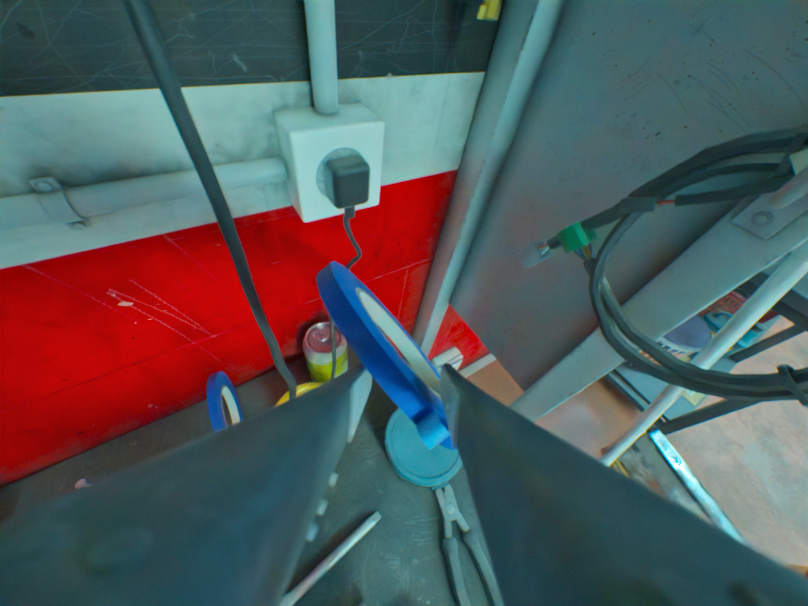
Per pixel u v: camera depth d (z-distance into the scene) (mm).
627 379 1428
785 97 193
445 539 399
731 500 1299
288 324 463
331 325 431
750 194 176
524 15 274
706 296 234
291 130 230
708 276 229
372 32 248
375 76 274
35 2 159
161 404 441
